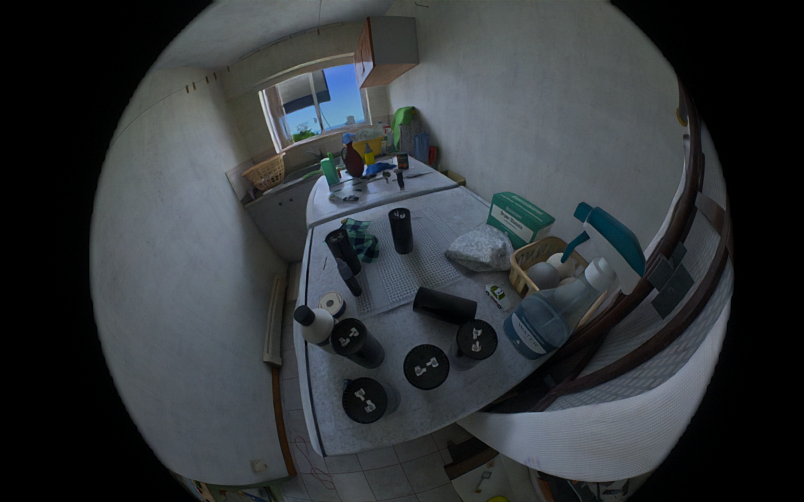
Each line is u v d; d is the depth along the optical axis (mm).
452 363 235
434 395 226
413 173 874
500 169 624
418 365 176
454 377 243
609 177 243
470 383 232
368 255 448
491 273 384
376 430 190
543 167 437
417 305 299
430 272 399
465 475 209
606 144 211
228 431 287
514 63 302
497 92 441
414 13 421
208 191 693
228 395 451
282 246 1629
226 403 403
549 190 450
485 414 210
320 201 746
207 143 596
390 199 680
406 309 341
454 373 247
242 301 923
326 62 950
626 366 65
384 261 436
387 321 325
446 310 282
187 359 302
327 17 453
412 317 327
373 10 509
